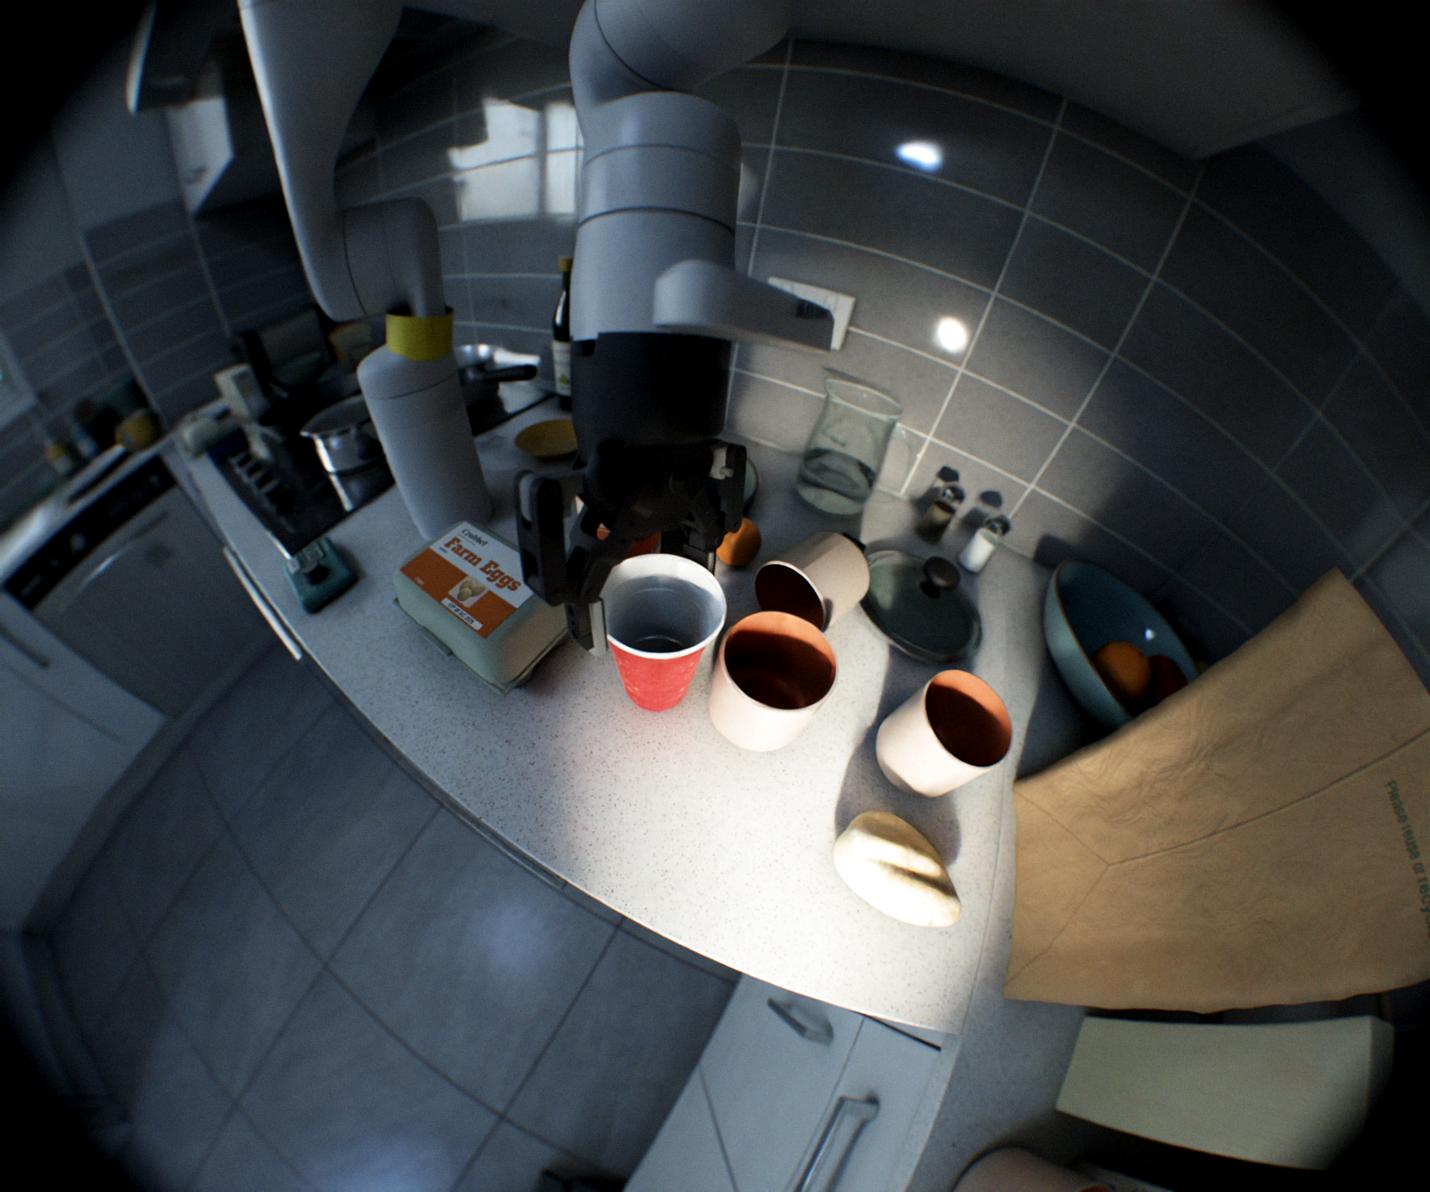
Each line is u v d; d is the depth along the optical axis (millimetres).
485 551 292
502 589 271
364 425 412
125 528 460
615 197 105
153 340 390
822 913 219
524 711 285
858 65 205
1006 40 110
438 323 239
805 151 301
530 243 498
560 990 683
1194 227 159
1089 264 254
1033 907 205
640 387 144
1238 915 73
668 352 138
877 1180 113
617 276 120
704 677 329
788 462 582
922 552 486
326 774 874
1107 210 205
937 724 316
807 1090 256
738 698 238
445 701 277
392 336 228
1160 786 155
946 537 520
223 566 802
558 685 304
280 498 386
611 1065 580
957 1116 120
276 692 979
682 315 98
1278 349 168
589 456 164
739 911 217
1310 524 229
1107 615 438
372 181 451
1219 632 399
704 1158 270
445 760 248
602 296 126
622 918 828
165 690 655
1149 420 319
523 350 665
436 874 797
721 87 265
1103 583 434
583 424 159
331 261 155
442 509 355
